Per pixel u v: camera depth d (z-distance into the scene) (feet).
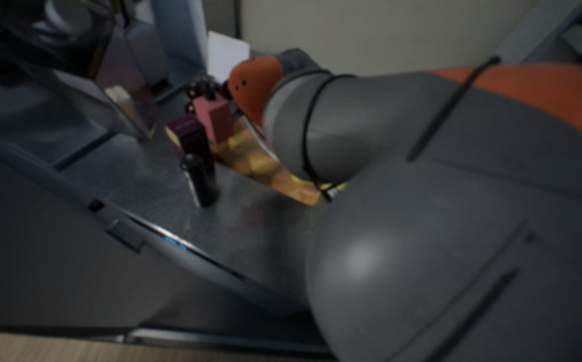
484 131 0.317
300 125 0.708
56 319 3.499
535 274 0.248
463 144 0.321
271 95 0.869
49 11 0.562
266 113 0.887
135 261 4.160
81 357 1.217
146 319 3.675
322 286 0.377
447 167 0.312
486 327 0.261
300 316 4.049
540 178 0.261
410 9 2.296
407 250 0.302
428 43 2.439
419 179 0.327
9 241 4.032
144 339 3.522
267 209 1.929
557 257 0.244
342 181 0.819
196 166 1.430
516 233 0.255
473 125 0.333
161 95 2.557
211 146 2.240
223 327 3.773
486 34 2.200
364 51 2.756
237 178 2.074
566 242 0.242
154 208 1.775
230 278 2.133
